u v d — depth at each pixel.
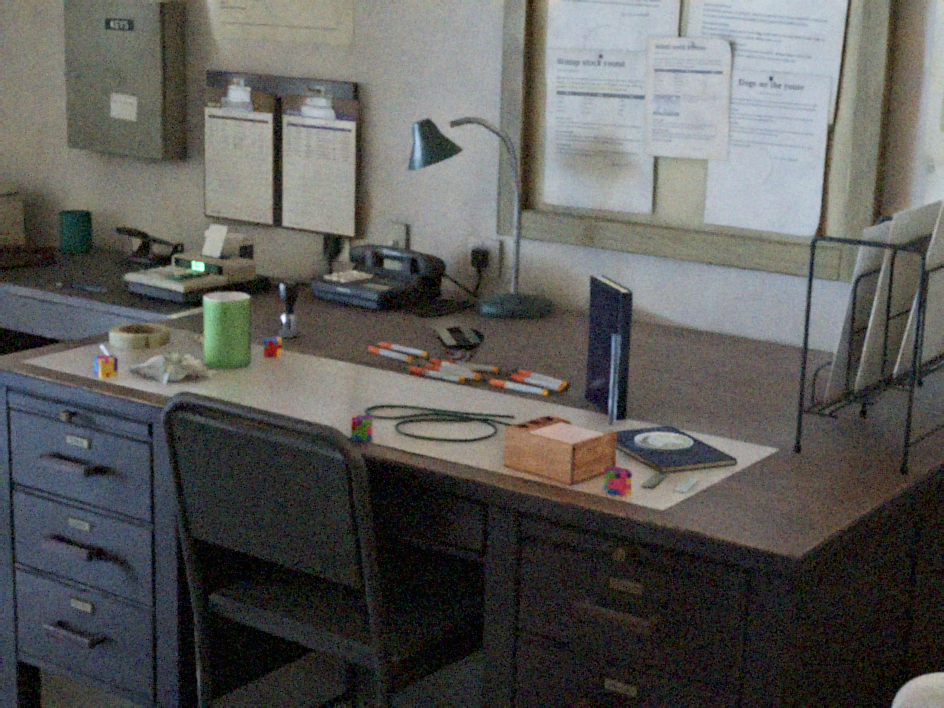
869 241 2.464
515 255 3.528
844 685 2.441
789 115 3.242
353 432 2.574
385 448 2.548
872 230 2.525
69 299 3.793
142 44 4.096
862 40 3.116
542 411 2.777
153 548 2.839
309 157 3.939
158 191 4.274
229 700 3.474
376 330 3.341
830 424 2.752
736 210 3.340
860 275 2.534
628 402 2.852
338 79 3.883
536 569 2.387
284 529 2.542
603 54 3.452
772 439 2.655
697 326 3.460
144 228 4.326
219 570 2.920
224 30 4.053
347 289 3.556
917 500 2.562
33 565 3.024
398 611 2.720
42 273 4.029
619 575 2.308
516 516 2.391
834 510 2.318
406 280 3.616
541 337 3.321
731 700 2.243
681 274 3.461
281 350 3.089
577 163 3.532
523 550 2.394
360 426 2.573
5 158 4.584
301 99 3.925
